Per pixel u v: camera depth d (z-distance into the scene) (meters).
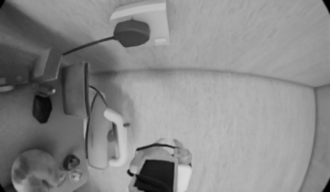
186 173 0.081
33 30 0.085
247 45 0.193
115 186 0.377
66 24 0.126
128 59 0.336
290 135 0.282
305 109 0.269
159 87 0.419
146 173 0.059
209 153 0.357
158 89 0.419
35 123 0.094
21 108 0.065
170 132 0.389
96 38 0.203
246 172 0.310
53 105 0.145
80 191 0.389
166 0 0.119
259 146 0.321
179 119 0.392
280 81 0.341
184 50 0.272
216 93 0.387
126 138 0.287
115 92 0.441
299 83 0.296
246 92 0.369
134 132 0.406
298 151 0.237
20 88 0.063
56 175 0.076
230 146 0.348
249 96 0.365
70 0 0.077
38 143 0.091
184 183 0.082
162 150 0.109
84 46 0.158
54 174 0.073
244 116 0.357
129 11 0.117
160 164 0.070
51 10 0.073
